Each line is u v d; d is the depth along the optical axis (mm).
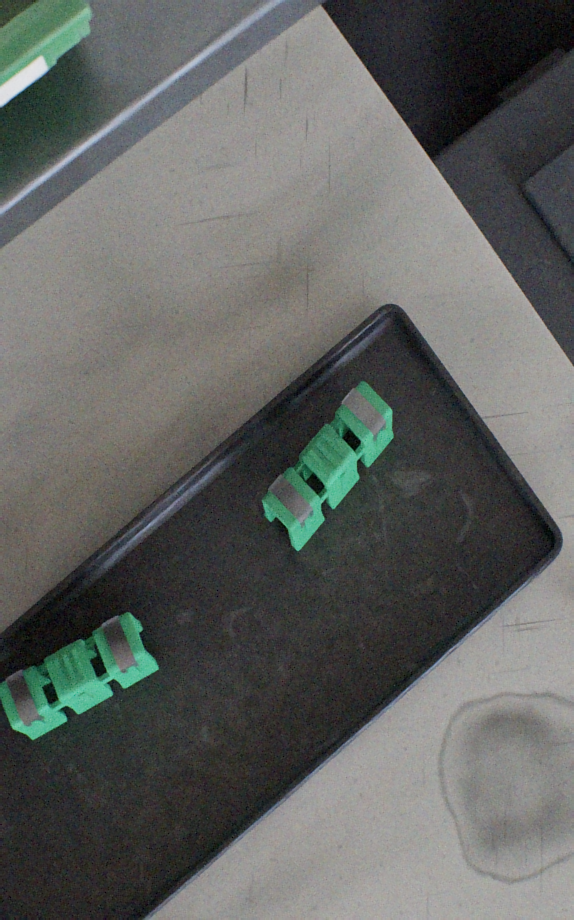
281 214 823
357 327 791
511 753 757
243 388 804
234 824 754
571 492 783
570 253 1037
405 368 797
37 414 808
